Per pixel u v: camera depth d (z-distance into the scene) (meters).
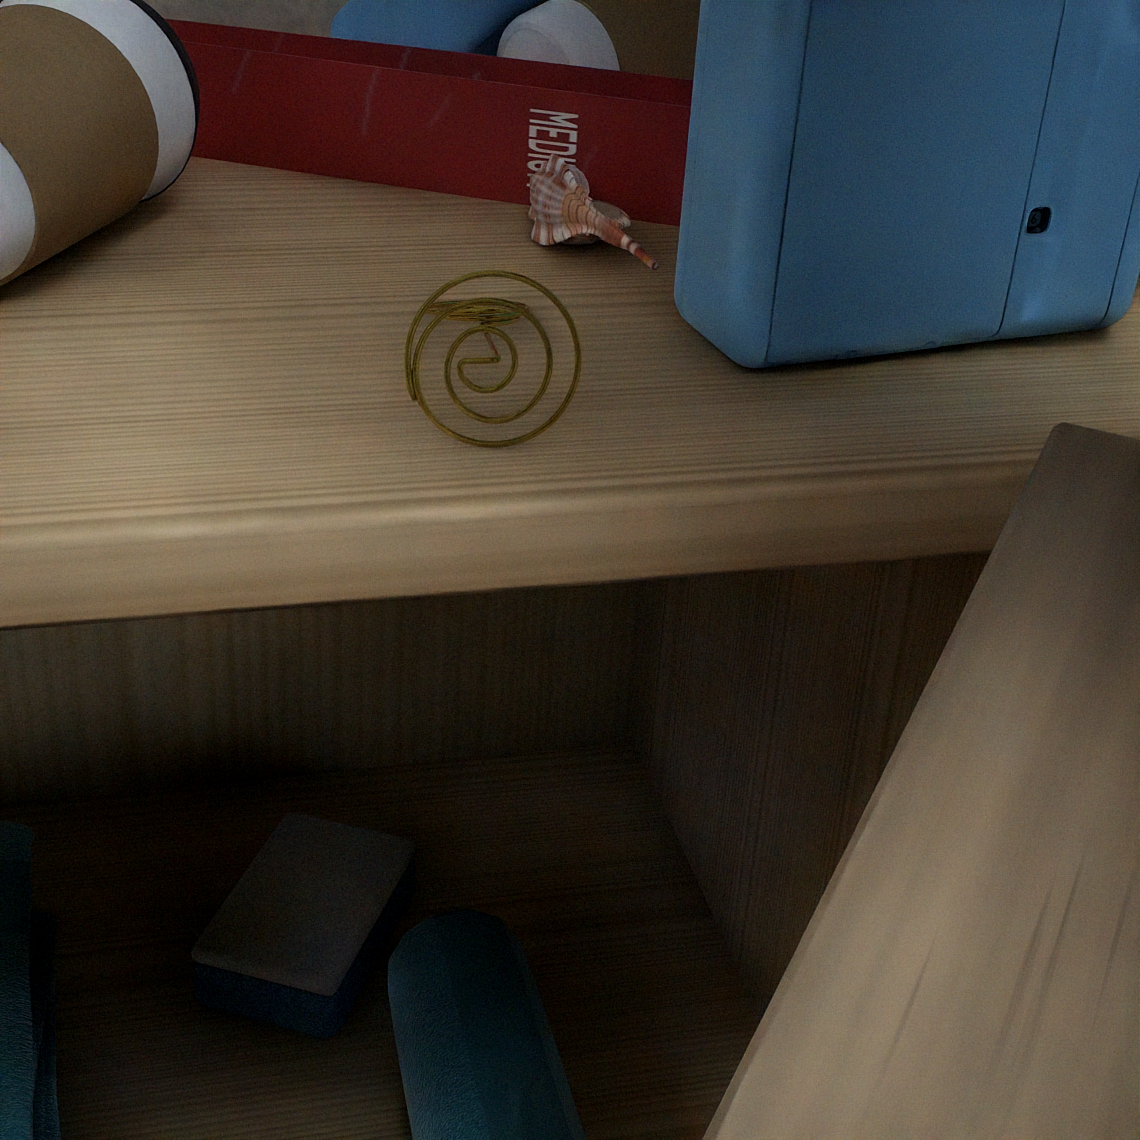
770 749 0.686
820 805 0.637
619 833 0.825
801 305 0.406
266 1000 0.692
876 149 0.393
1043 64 0.400
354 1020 0.708
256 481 0.353
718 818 0.760
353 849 0.751
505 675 0.852
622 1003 0.726
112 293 0.439
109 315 0.426
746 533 0.370
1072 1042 0.184
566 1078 0.640
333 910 0.716
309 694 0.829
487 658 0.844
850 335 0.416
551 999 0.725
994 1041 0.183
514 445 0.375
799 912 0.667
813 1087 0.176
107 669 0.795
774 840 0.689
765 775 0.694
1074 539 0.285
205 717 0.821
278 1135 0.654
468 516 0.352
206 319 0.427
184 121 0.471
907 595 0.549
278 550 0.344
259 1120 0.660
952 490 0.377
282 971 0.684
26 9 0.442
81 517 0.336
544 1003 0.723
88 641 0.785
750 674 0.704
